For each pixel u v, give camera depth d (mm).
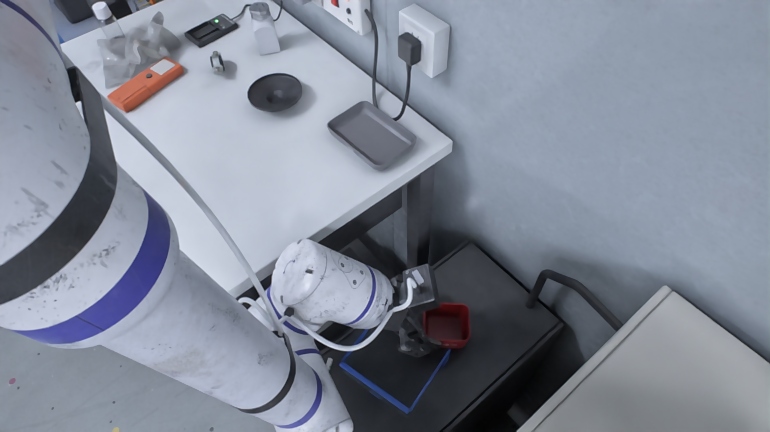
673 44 518
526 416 1429
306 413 633
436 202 1142
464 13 734
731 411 587
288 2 1177
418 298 782
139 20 1168
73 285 262
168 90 1021
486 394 884
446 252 1250
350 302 732
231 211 837
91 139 267
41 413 1513
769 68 460
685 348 632
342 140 892
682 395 600
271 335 524
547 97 696
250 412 548
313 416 656
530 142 776
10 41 241
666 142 587
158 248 309
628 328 650
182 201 854
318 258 694
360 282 742
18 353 1626
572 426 585
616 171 671
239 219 827
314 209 832
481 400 879
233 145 924
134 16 1178
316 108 972
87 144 260
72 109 262
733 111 507
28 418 1506
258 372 486
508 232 970
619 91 599
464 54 784
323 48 1078
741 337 659
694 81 521
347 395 893
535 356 971
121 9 1431
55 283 254
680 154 581
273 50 1070
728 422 581
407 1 824
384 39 941
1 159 212
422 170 903
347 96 988
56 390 1551
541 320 958
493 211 971
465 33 756
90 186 253
